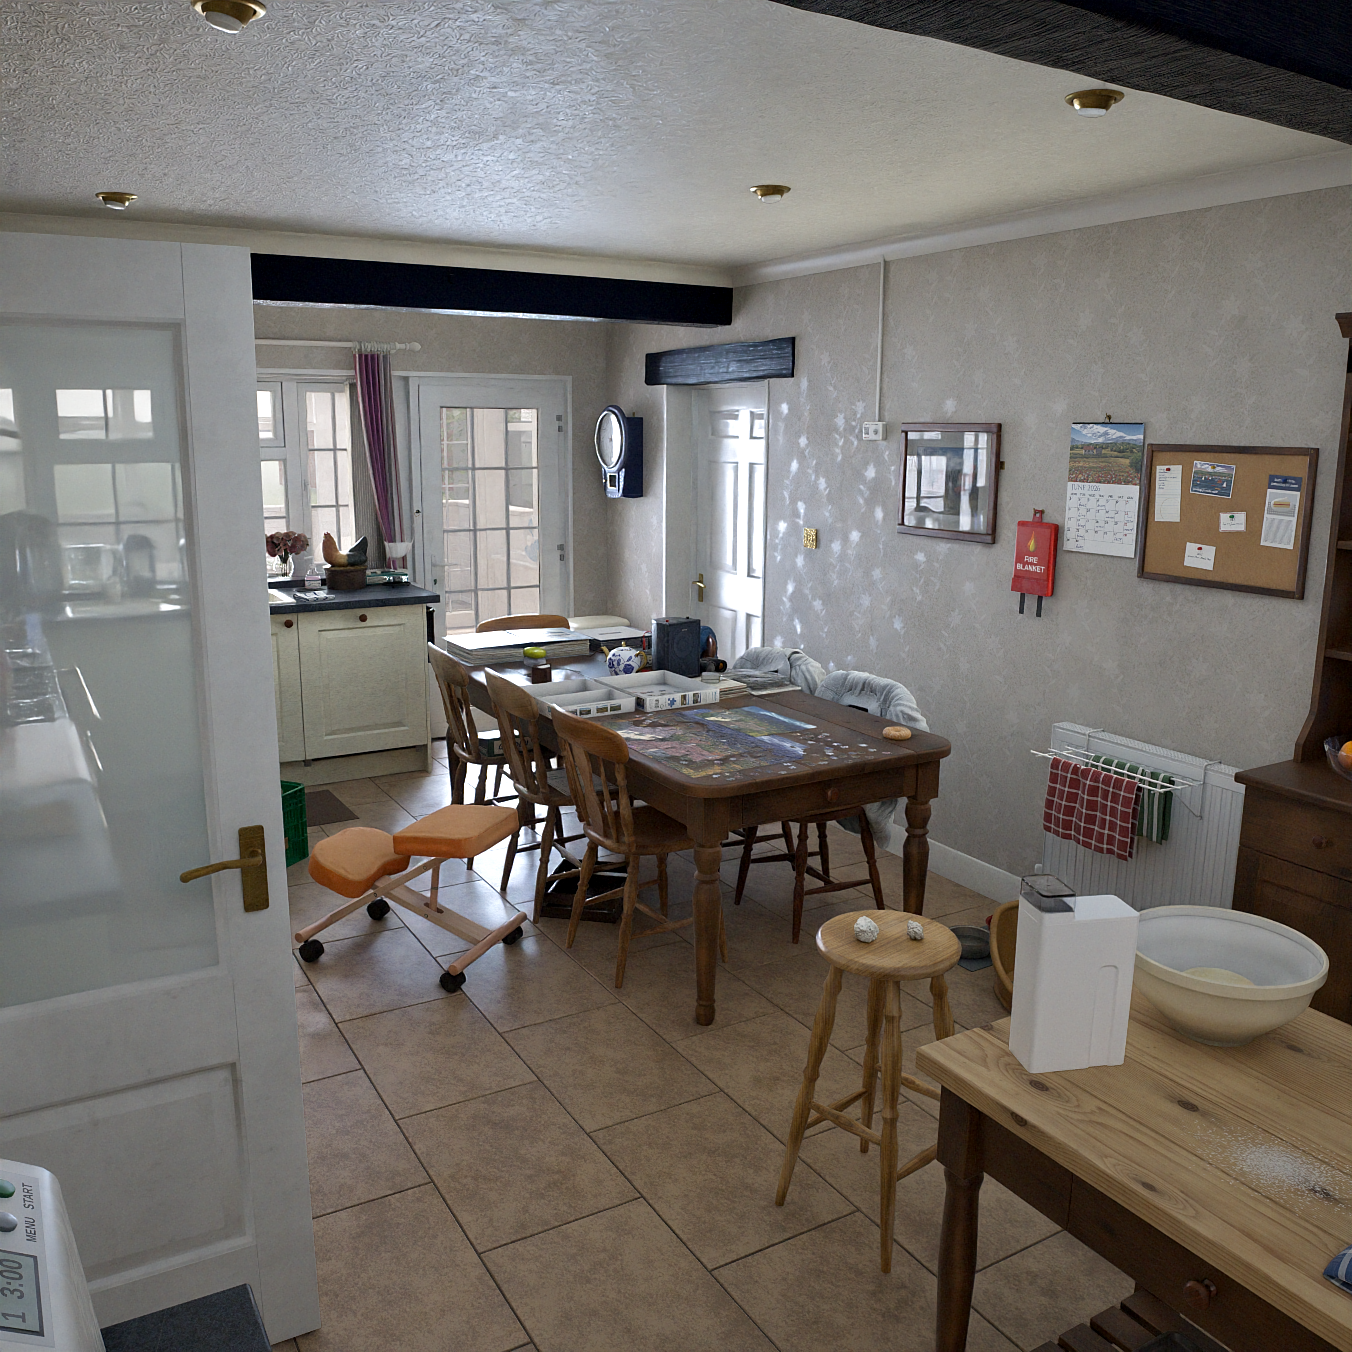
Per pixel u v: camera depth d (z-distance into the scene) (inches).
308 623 217.98
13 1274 30.53
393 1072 125.45
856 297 188.02
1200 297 135.31
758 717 157.52
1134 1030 68.95
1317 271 122.93
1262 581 131.73
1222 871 135.64
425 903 153.15
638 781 142.92
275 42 87.63
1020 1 51.85
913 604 183.51
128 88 99.10
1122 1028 64.58
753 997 143.12
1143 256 141.38
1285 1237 50.69
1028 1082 63.41
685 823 133.92
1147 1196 53.68
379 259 184.40
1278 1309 49.82
